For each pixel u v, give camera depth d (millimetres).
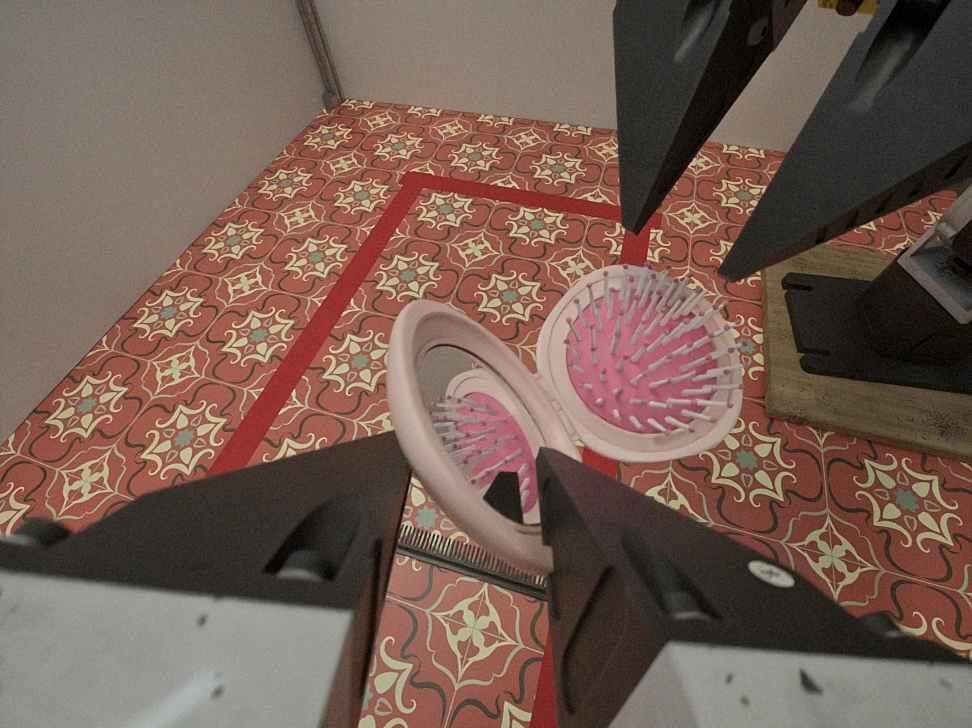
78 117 410
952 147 73
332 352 455
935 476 357
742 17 96
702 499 357
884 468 363
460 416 97
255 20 569
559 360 144
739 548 66
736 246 101
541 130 671
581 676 60
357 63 696
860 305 418
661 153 108
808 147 87
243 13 550
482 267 514
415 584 331
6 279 387
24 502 379
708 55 96
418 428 74
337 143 677
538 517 98
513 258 520
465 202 582
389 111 724
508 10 572
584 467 94
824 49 506
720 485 362
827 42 500
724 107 113
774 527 342
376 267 521
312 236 558
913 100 75
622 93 112
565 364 143
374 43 661
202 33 506
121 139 451
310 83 694
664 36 101
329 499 59
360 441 86
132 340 476
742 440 383
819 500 352
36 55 369
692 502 356
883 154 79
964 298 333
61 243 421
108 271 470
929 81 73
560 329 148
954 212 306
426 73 677
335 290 503
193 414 421
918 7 72
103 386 444
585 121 665
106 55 419
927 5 71
